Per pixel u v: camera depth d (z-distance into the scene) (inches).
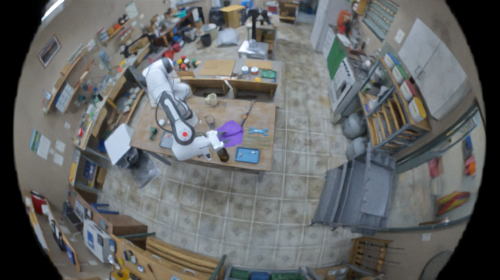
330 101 97.23
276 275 49.17
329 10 81.28
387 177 36.47
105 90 62.57
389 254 30.56
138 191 71.23
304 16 169.70
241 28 144.13
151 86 23.76
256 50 92.77
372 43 64.62
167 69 27.22
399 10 28.93
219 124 51.19
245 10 69.60
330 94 93.97
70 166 45.28
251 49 92.95
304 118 91.13
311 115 92.07
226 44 128.33
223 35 123.10
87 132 50.46
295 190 72.78
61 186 33.81
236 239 62.32
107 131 79.80
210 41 124.32
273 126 50.57
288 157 80.64
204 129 50.46
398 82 35.47
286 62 114.81
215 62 68.94
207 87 60.87
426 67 21.49
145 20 91.47
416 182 65.19
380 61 43.42
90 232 27.31
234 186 74.43
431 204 51.39
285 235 62.64
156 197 70.52
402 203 60.82
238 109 53.69
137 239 50.84
